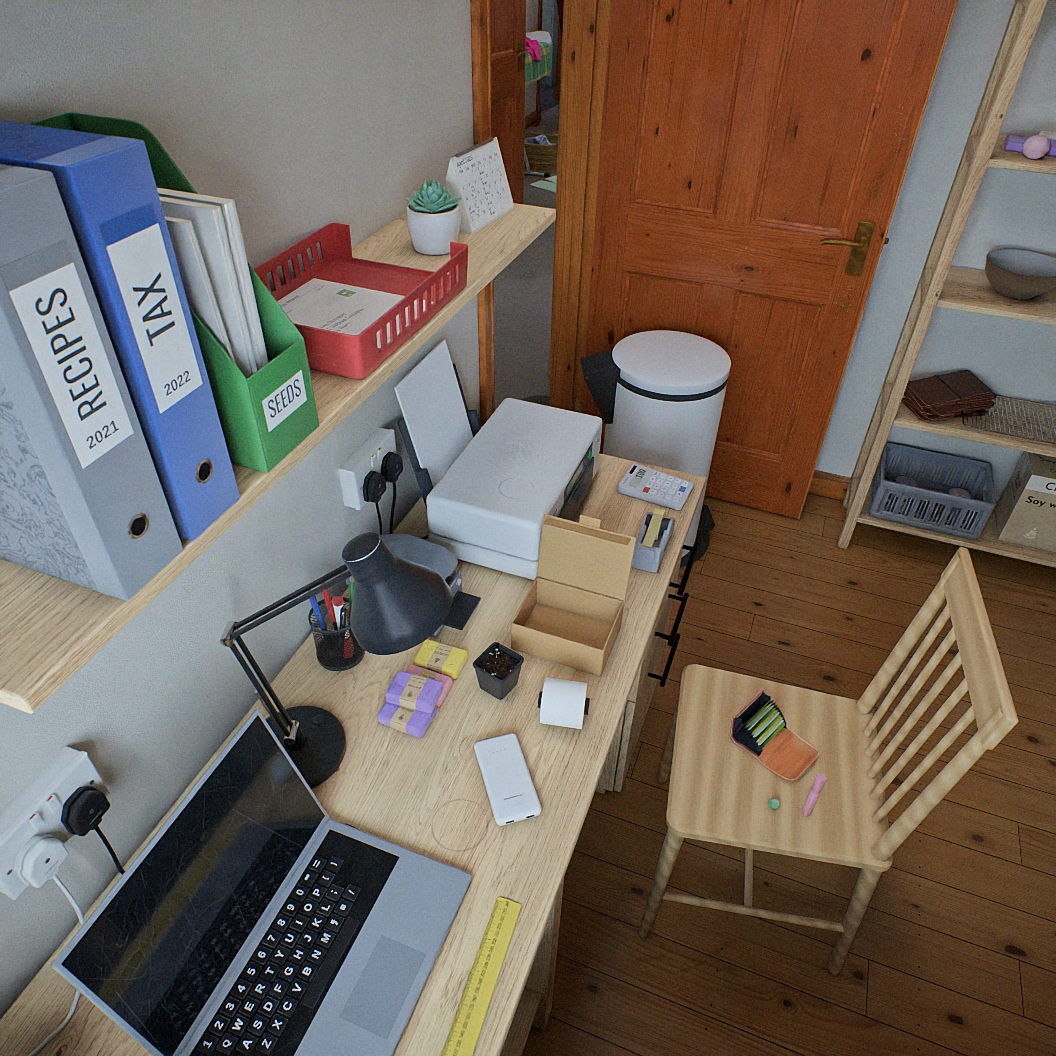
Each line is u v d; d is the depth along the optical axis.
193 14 0.870
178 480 0.679
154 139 0.720
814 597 2.551
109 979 0.820
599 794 1.999
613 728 1.265
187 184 0.737
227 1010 0.932
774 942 1.731
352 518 1.495
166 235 0.601
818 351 2.455
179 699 1.141
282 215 1.092
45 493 0.603
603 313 2.668
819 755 1.563
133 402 0.629
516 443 1.622
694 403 2.247
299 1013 0.932
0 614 0.645
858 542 2.763
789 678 2.295
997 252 2.223
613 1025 1.602
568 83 2.319
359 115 1.203
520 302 4.224
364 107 1.210
